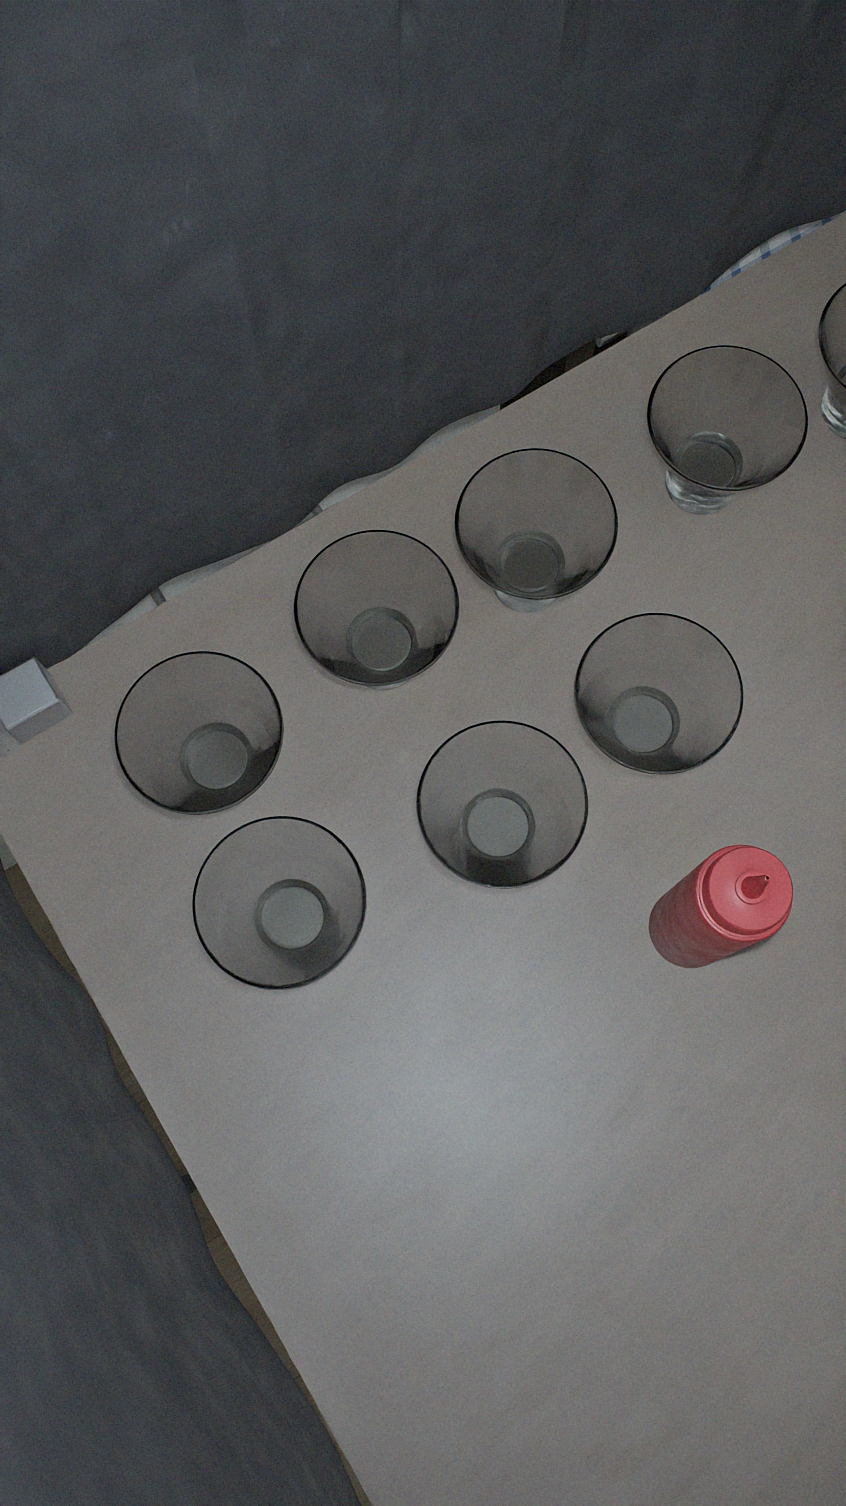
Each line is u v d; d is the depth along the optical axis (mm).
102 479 774
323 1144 844
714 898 707
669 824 892
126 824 895
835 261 993
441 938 875
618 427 962
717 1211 832
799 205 975
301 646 925
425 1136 845
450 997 865
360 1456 800
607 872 884
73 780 903
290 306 721
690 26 701
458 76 635
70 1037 773
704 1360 811
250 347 721
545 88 672
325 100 595
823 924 874
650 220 858
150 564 900
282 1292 823
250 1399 691
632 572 935
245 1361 733
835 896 879
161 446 771
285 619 929
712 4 692
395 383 851
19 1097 623
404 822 894
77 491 766
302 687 917
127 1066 1712
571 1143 843
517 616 928
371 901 881
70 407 697
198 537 895
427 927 877
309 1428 765
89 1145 681
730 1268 824
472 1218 832
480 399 950
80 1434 464
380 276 736
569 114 710
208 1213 1668
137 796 900
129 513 826
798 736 905
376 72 593
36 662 886
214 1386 647
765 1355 811
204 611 931
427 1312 819
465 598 932
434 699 914
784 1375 809
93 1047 819
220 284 659
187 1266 753
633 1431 802
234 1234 831
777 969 868
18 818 897
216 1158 843
